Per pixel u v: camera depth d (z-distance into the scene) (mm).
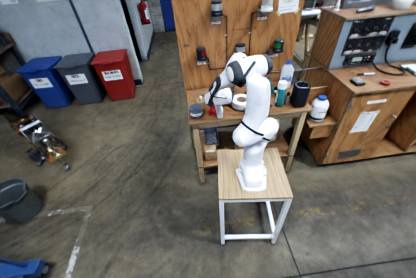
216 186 2074
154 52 4866
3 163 2497
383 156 2219
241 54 1019
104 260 1639
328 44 1743
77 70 2983
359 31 1595
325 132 1833
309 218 1782
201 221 1821
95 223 1869
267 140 1110
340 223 1735
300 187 2007
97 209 1970
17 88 3223
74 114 3173
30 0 2786
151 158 2407
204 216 1853
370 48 1698
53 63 3031
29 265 1460
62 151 2263
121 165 2357
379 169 2102
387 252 1558
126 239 1748
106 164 2382
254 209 1872
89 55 3156
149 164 2342
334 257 1555
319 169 2148
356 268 1496
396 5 1574
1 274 1430
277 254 1594
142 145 2576
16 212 1821
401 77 1619
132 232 1788
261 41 1703
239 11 1540
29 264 1465
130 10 3873
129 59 3440
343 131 1791
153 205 1964
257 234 1583
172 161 2353
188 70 1796
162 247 1683
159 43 5305
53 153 2169
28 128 2066
